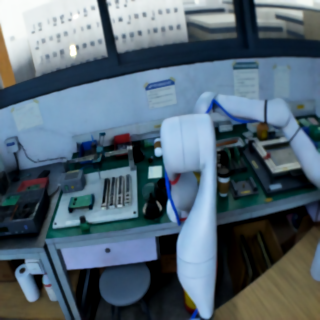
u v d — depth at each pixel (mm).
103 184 1467
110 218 1272
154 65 1627
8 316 1718
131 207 1292
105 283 1401
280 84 1498
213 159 463
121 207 1312
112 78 1703
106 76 1704
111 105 1785
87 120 1854
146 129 1791
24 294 1849
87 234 1252
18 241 1405
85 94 1774
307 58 1353
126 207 1302
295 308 779
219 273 1756
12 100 1854
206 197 490
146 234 1210
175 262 1850
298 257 944
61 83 1762
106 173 1590
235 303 928
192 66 1586
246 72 1525
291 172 1035
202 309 548
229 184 1224
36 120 1898
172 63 1602
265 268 1410
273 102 778
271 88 1530
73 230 1297
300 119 1505
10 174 2070
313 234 989
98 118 1837
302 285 834
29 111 1873
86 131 1890
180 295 1733
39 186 1788
